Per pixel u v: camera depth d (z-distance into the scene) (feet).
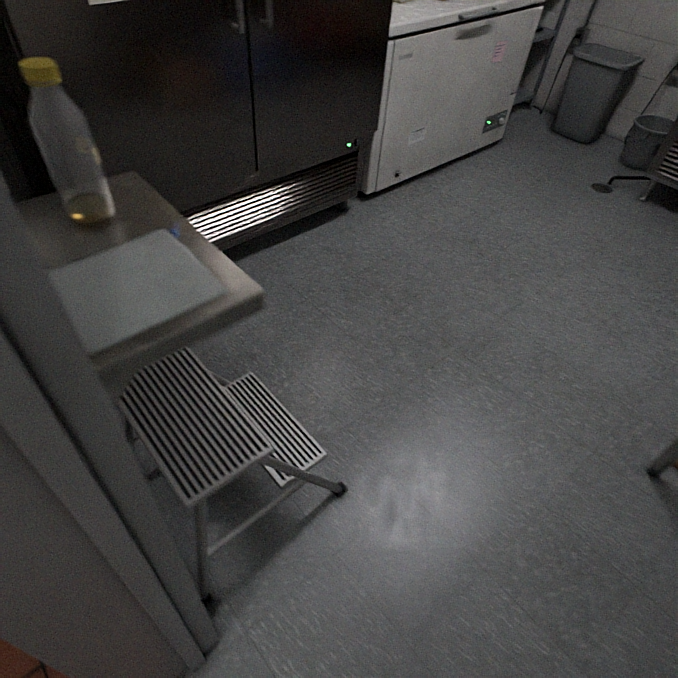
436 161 9.703
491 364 6.446
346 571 4.568
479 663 4.136
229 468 3.505
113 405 2.544
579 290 7.607
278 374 6.129
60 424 1.535
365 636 4.219
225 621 4.238
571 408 6.023
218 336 6.518
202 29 5.040
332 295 7.212
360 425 5.676
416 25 7.309
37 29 4.189
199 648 3.877
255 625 4.229
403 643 4.200
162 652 3.395
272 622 4.251
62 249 2.304
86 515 1.884
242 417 3.806
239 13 5.009
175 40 4.933
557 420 5.887
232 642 4.136
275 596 4.391
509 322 7.022
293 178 7.281
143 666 3.313
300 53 5.933
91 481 1.786
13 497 1.647
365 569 4.589
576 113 11.004
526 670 4.125
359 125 7.271
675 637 4.370
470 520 4.972
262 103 5.985
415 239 8.314
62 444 1.586
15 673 3.931
